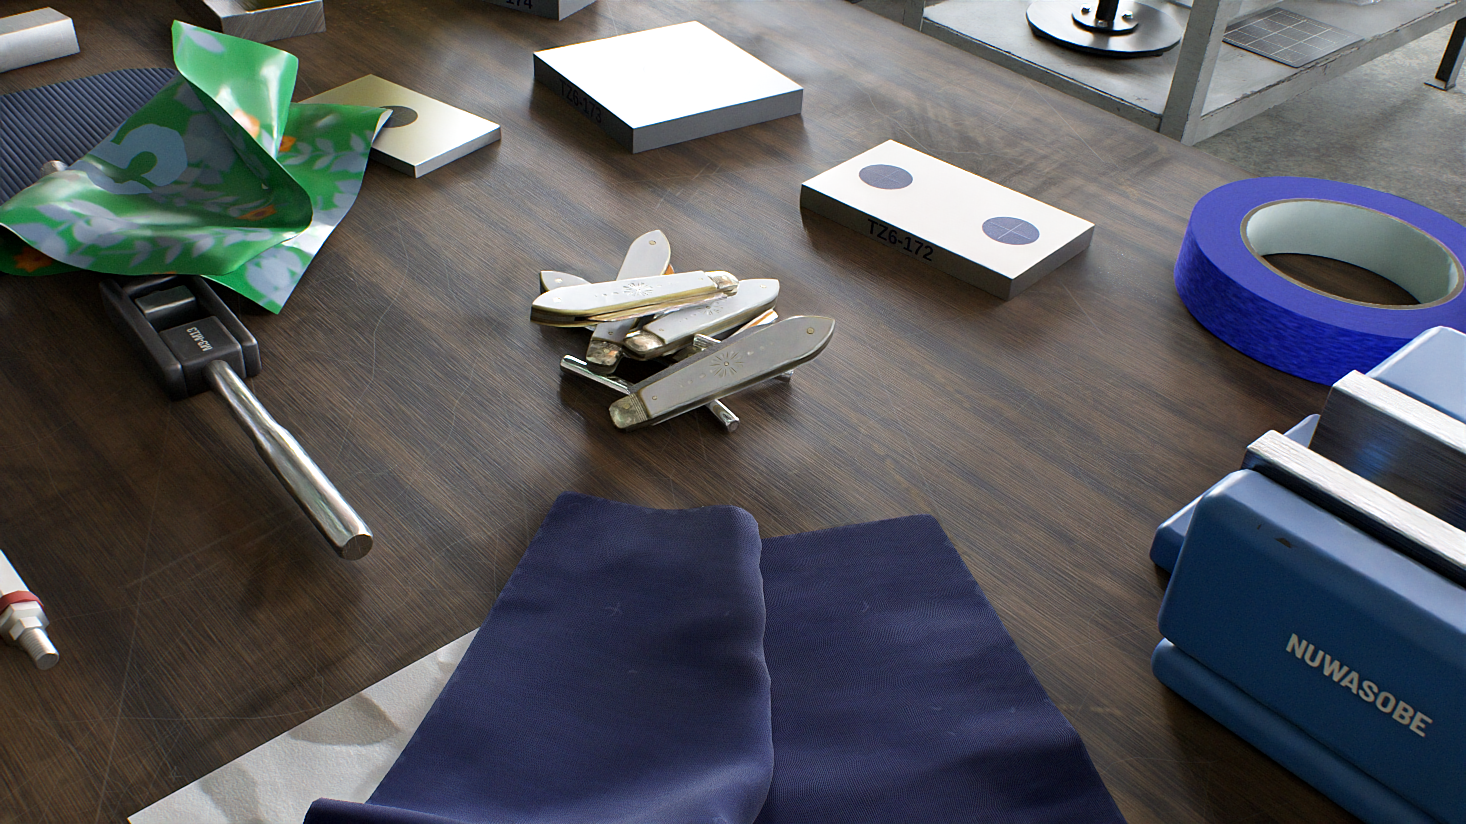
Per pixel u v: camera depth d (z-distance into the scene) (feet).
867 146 2.054
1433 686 1.002
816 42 2.368
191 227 1.600
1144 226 1.902
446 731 1.126
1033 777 1.120
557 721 1.141
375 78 2.102
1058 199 1.952
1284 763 1.136
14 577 1.202
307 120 1.961
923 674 1.206
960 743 1.140
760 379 1.492
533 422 1.473
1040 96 2.237
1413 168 8.270
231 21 2.185
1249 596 1.097
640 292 1.554
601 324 1.548
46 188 1.620
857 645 1.230
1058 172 2.020
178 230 1.585
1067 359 1.627
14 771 1.080
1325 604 1.046
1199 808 1.115
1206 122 7.085
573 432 1.463
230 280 1.594
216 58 1.753
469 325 1.614
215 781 1.080
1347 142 8.516
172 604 1.232
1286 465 1.121
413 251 1.741
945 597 1.286
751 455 1.448
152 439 1.415
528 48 2.278
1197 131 7.065
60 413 1.441
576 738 1.128
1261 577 1.081
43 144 1.886
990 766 1.123
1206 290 1.681
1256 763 1.155
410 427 1.454
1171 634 1.174
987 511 1.397
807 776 1.107
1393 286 1.807
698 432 1.475
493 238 1.778
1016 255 1.749
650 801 1.064
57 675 1.159
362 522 1.280
